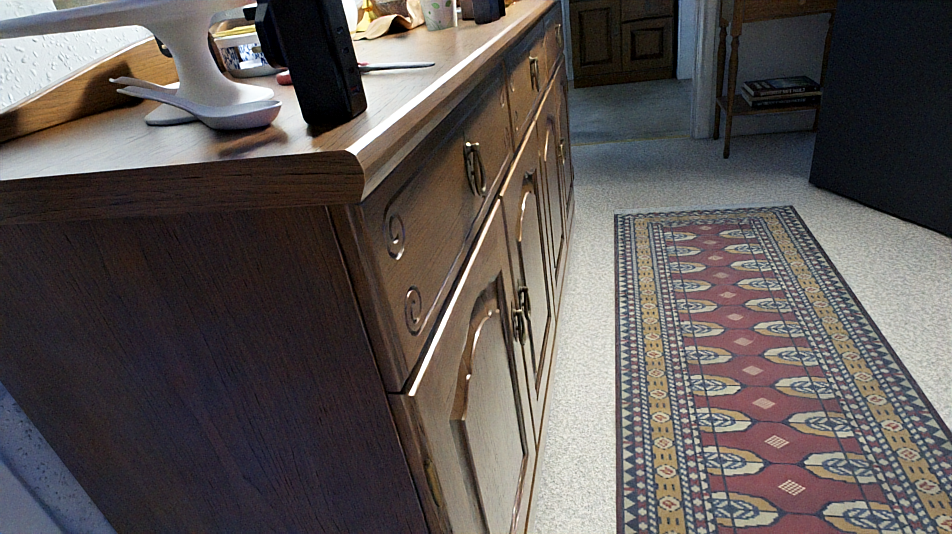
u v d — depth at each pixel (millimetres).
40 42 596
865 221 1870
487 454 693
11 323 489
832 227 1867
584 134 3241
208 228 389
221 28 830
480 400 666
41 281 452
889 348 1312
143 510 619
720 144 2751
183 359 468
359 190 331
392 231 416
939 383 1204
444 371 531
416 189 468
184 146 393
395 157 378
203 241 396
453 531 546
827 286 1565
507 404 821
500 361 780
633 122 3312
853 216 1912
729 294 1600
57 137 514
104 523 656
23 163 425
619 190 2419
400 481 498
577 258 1934
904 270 1590
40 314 475
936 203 1707
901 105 1733
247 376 464
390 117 381
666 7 3951
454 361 563
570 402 1317
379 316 406
